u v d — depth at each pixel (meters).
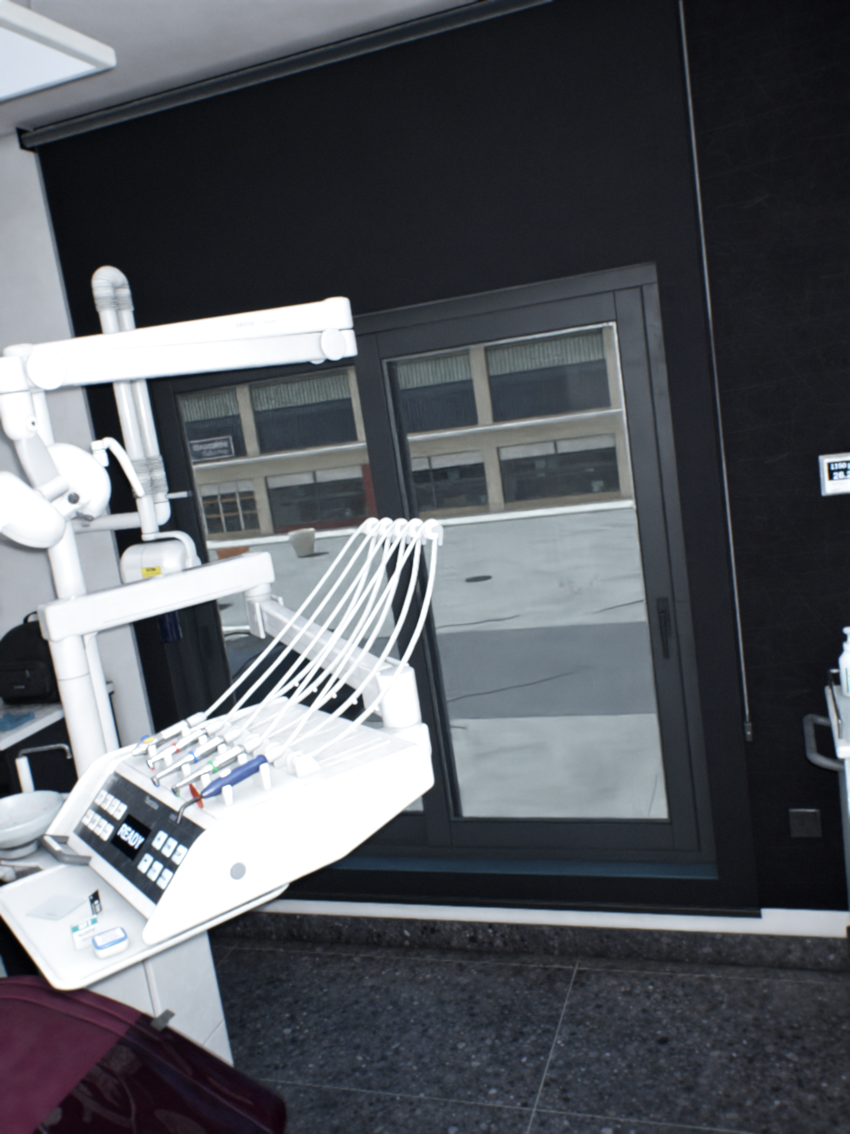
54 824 1.707
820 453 2.545
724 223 2.504
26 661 3.234
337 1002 3.008
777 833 2.789
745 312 2.531
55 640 2.121
